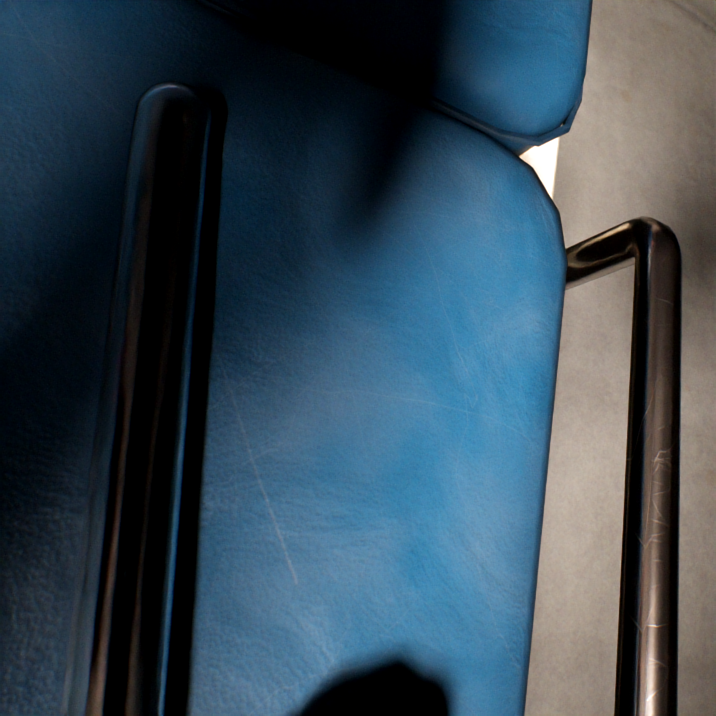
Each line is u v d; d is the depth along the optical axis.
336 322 0.199
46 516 0.147
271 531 0.172
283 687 0.163
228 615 0.161
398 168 0.229
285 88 0.214
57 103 0.175
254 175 0.198
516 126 0.290
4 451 0.146
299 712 0.163
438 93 0.271
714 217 1.639
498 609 0.201
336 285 0.203
